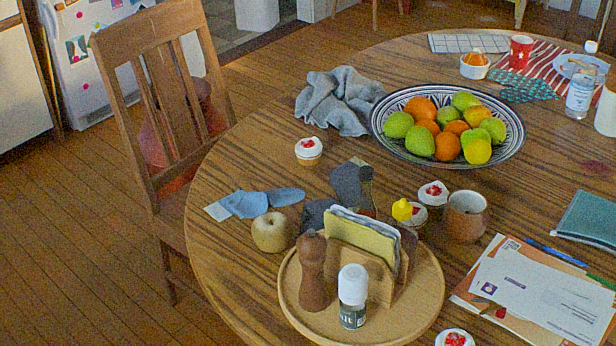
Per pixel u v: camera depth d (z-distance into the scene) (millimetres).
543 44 1857
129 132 1582
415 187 1299
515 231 1171
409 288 1024
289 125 1521
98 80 2859
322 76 1628
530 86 1631
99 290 2082
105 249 2253
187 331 1926
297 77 3300
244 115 2999
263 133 1497
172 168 1726
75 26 2638
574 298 1009
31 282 2119
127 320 1968
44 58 2673
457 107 1433
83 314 1992
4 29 2394
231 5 4248
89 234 2326
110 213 2426
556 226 1177
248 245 1176
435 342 929
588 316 973
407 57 1807
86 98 2847
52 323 1960
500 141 1307
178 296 2051
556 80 1663
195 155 1787
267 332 1002
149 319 1970
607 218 1183
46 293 2073
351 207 1233
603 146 1395
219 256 1154
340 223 965
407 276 1047
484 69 1657
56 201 2505
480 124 1352
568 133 1446
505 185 1291
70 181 2617
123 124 1562
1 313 1996
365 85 1576
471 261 1112
